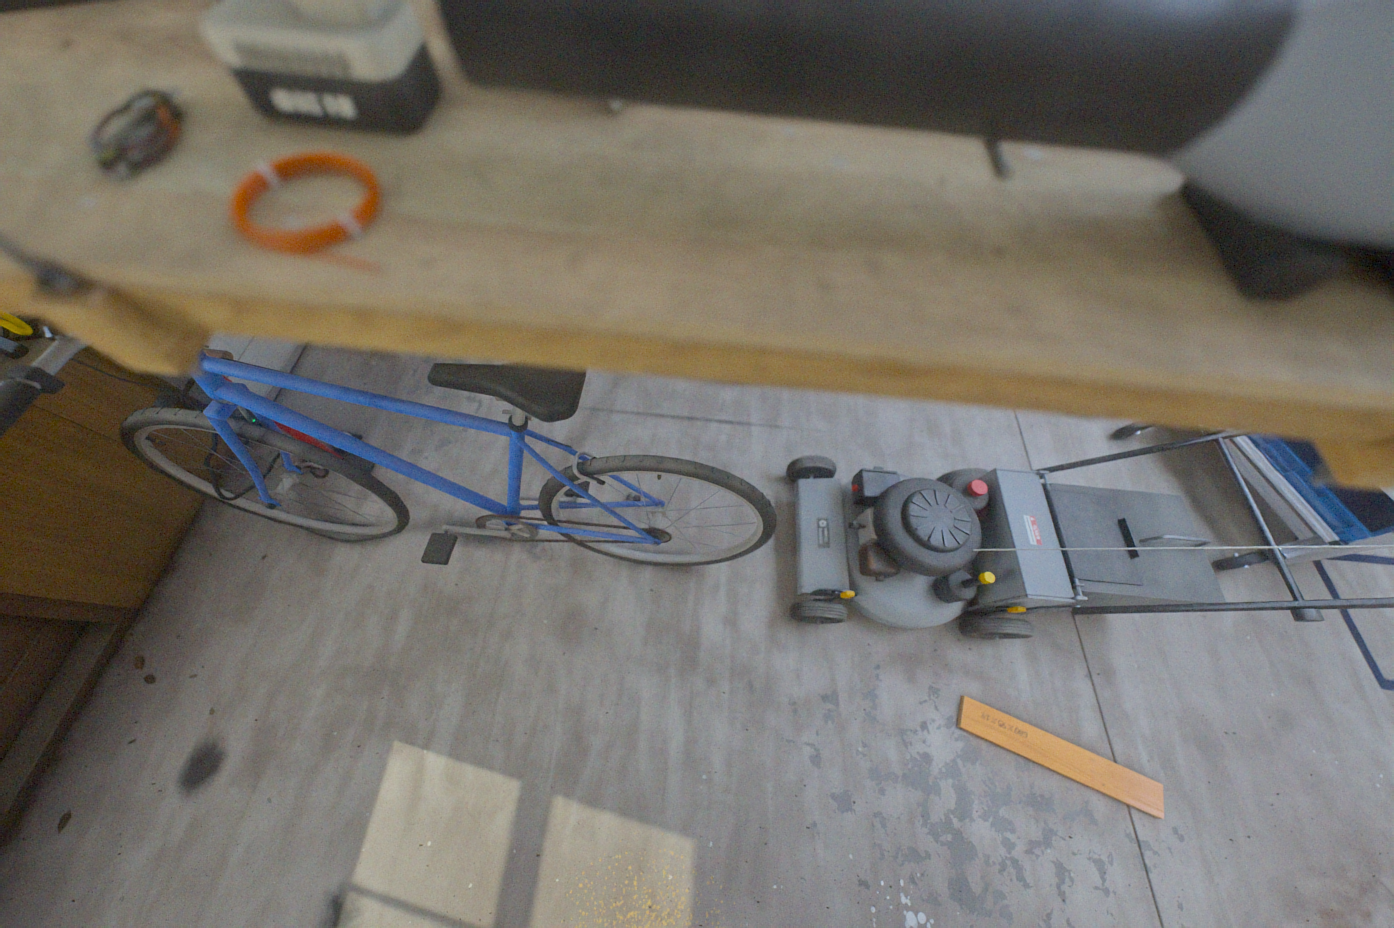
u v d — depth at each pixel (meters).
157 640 1.361
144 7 0.370
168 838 1.165
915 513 1.253
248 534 1.511
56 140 0.292
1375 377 0.260
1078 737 1.373
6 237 0.234
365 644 1.385
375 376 1.807
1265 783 1.345
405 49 0.288
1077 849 1.252
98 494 1.262
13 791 1.161
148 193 0.275
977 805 1.284
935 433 1.825
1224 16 0.194
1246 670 1.483
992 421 1.864
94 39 0.346
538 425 1.748
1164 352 0.261
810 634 1.463
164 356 0.297
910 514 1.254
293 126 0.311
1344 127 0.207
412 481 1.622
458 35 0.212
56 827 1.163
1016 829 1.265
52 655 1.267
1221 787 1.334
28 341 0.929
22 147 0.288
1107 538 1.287
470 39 0.213
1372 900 1.236
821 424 1.816
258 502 1.560
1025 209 0.312
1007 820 1.273
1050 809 1.289
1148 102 0.214
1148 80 0.207
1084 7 0.194
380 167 0.297
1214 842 1.275
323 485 1.599
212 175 0.285
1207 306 0.279
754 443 1.762
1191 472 1.806
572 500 1.312
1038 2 0.194
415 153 0.305
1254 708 1.434
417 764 1.260
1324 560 1.669
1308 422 0.288
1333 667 1.502
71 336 0.649
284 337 0.295
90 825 1.168
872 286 0.272
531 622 1.436
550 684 1.363
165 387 1.363
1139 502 1.350
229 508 1.546
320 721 1.292
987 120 0.228
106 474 1.276
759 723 1.346
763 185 0.309
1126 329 0.267
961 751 1.341
